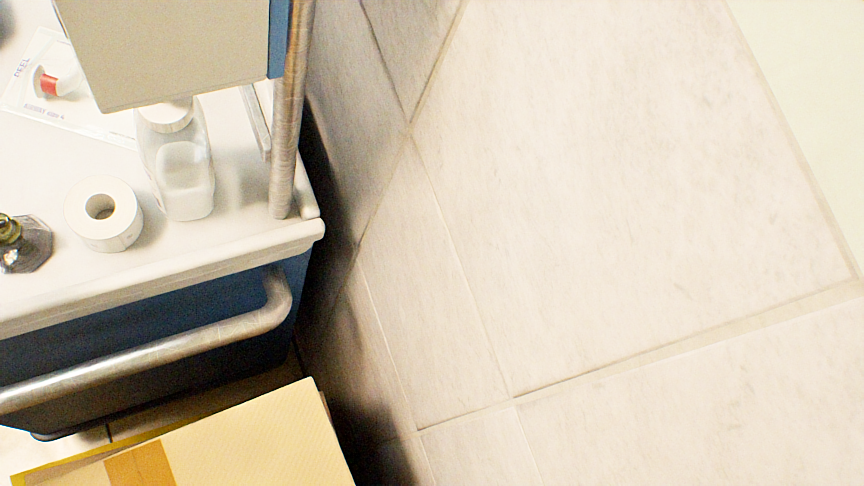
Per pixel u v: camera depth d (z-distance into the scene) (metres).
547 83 0.324
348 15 0.579
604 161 0.299
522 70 0.342
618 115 0.281
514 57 0.345
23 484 1.443
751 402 0.253
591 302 0.340
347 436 1.267
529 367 0.430
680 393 0.292
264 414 0.669
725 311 0.253
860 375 0.205
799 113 0.202
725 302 0.252
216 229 0.705
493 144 0.394
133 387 1.177
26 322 0.639
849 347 0.206
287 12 0.385
